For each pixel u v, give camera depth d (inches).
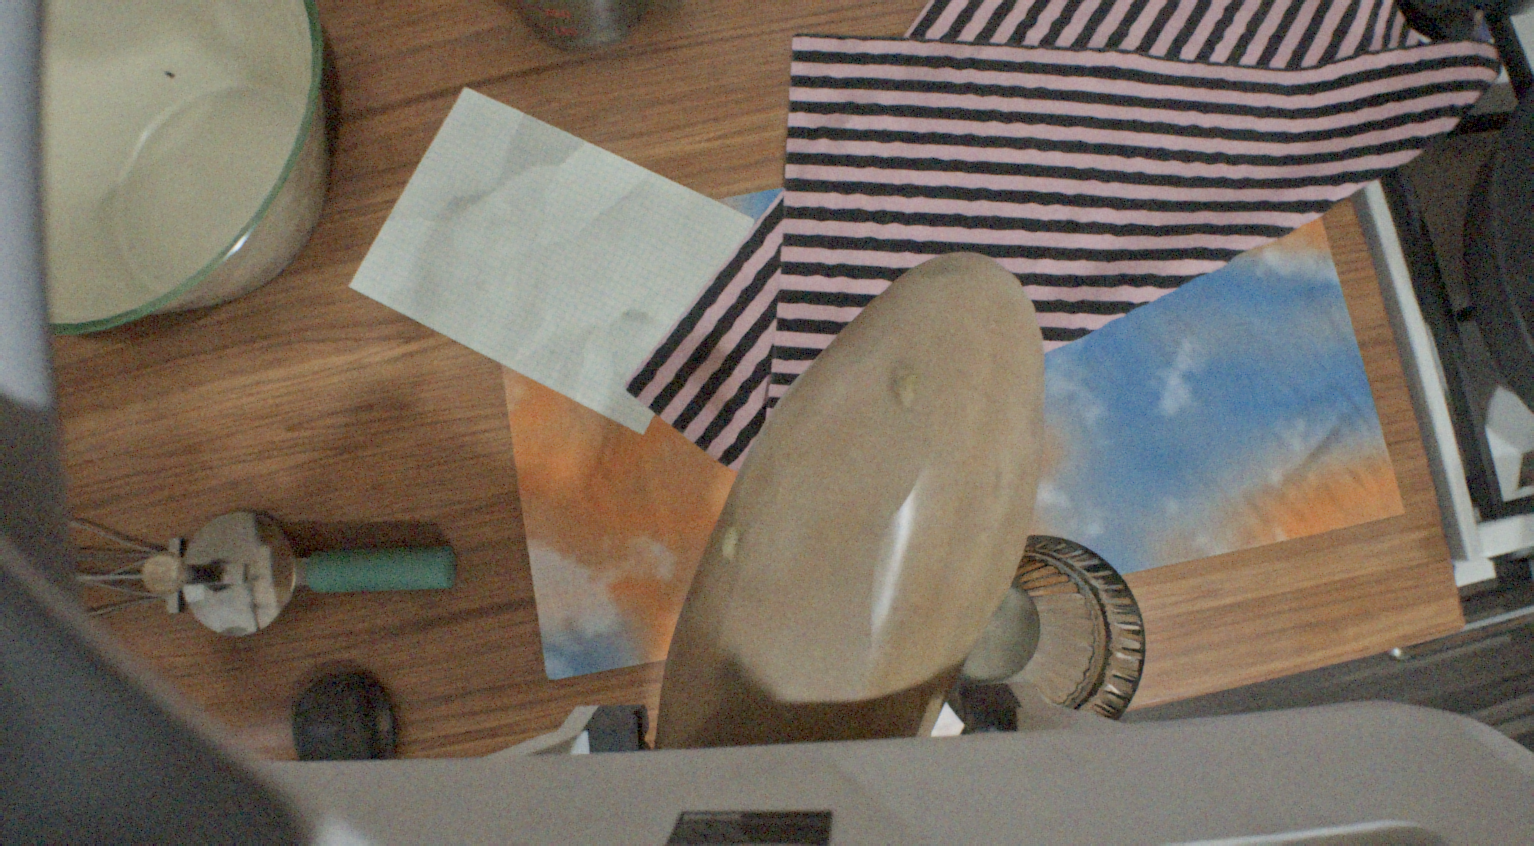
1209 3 21.45
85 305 18.58
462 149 21.58
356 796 4.83
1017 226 20.73
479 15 22.10
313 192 19.64
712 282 20.79
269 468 20.71
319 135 18.78
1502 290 17.04
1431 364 19.89
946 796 4.32
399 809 4.64
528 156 21.49
